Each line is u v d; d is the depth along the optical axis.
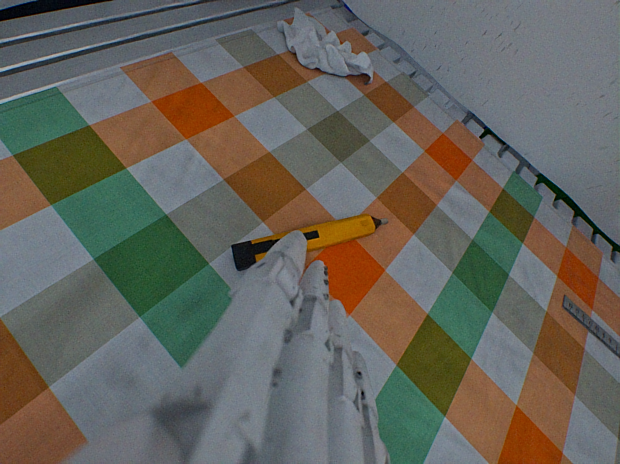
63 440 0.116
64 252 0.146
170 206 0.173
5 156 0.157
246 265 0.155
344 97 0.268
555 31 0.229
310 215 0.200
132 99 0.198
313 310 0.061
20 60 0.186
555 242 0.269
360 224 0.185
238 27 0.268
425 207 0.237
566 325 0.227
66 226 0.151
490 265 0.230
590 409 0.199
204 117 0.210
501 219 0.259
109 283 0.146
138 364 0.135
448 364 0.182
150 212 0.168
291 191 0.204
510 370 0.194
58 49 0.199
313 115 0.245
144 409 0.128
